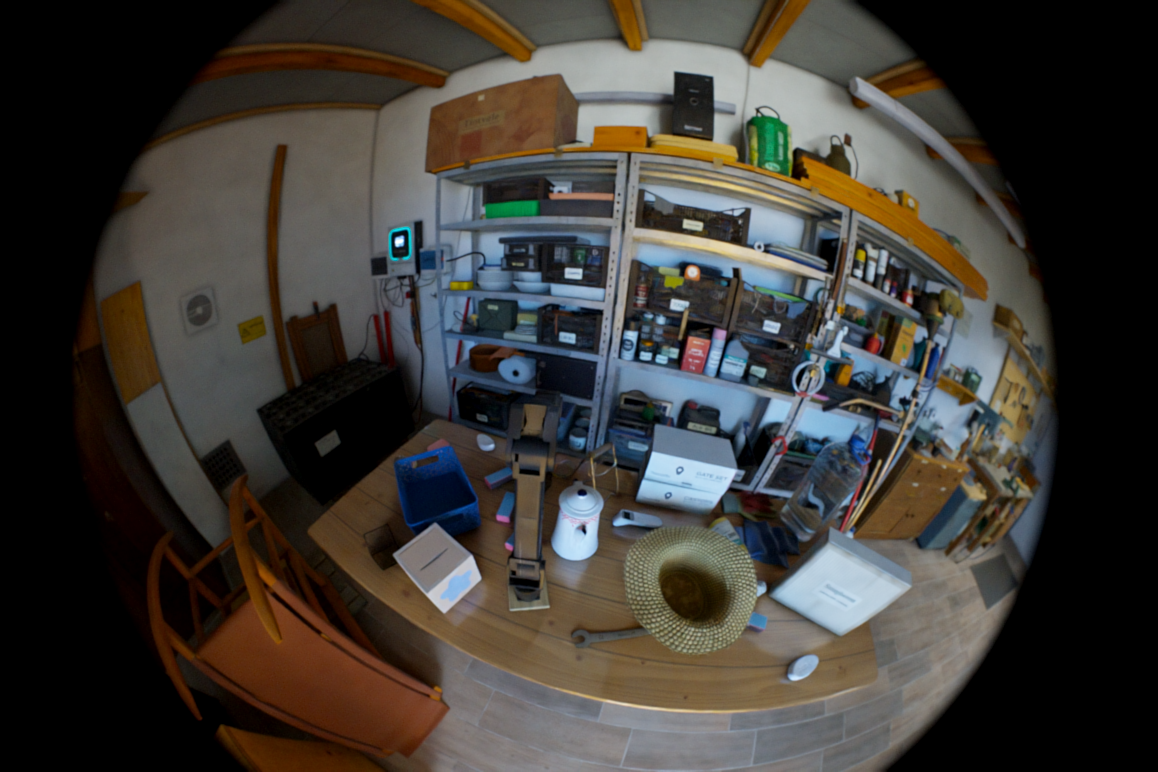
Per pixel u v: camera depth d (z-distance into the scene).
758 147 0.689
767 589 0.526
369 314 2.107
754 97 0.709
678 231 0.980
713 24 0.394
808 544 0.628
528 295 1.304
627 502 0.836
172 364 0.533
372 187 1.621
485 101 0.850
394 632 0.858
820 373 0.989
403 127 1.303
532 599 0.525
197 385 0.737
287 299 1.308
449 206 1.562
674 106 0.684
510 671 0.386
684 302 1.166
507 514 0.737
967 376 0.616
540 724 0.601
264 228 0.934
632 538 0.715
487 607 0.512
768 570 0.578
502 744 0.499
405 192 1.583
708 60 0.661
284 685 0.211
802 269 0.841
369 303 2.073
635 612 0.449
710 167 0.789
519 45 0.756
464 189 1.478
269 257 1.042
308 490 1.324
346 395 1.489
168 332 0.470
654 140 0.813
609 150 0.869
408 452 0.956
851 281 0.758
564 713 0.653
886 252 0.614
